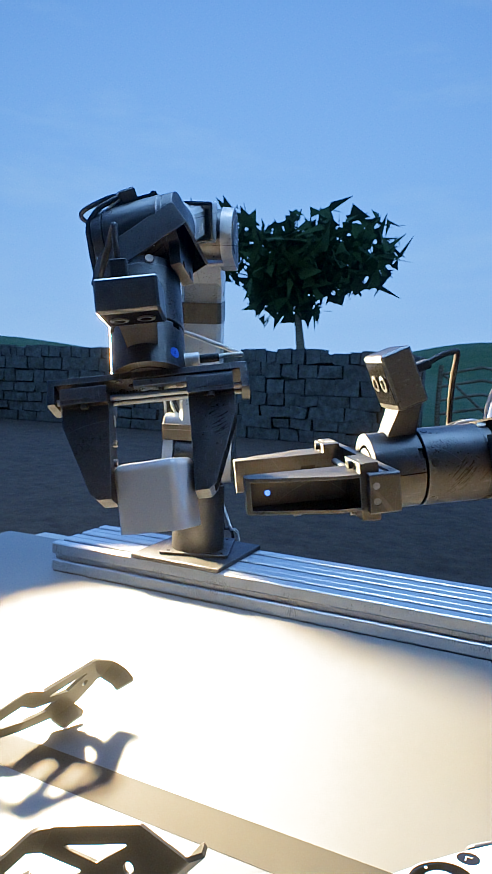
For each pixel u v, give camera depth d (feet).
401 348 1.470
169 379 1.556
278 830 1.322
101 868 1.077
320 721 1.744
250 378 35.713
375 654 2.175
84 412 1.531
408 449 1.491
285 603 2.479
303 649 2.196
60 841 1.102
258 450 30.461
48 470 22.625
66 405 1.520
